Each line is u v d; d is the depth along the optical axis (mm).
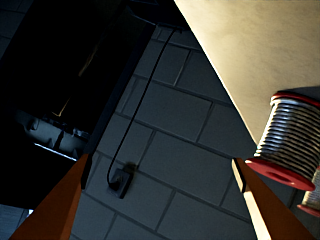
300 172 245
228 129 1465
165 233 1435
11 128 3924
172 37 1712
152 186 1521
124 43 3406
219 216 1370
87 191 1642
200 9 203
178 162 1507
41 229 160
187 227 1407
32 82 3956
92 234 1563
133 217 1512
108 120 1701
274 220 172
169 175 1506
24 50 2260
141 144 1603
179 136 1544
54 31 3991
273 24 181
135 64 1735
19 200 4368
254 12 179
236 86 306
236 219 1340
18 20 2271
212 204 1398
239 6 180
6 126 3851
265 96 295
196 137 1509
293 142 248
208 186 1425
